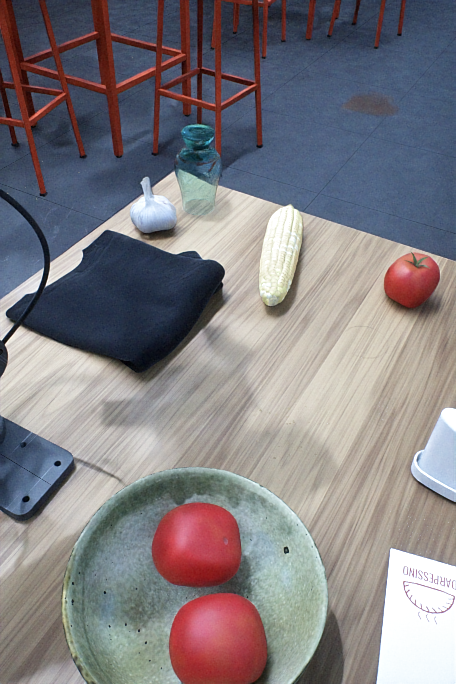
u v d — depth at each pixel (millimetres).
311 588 393
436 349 633
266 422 557
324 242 773
